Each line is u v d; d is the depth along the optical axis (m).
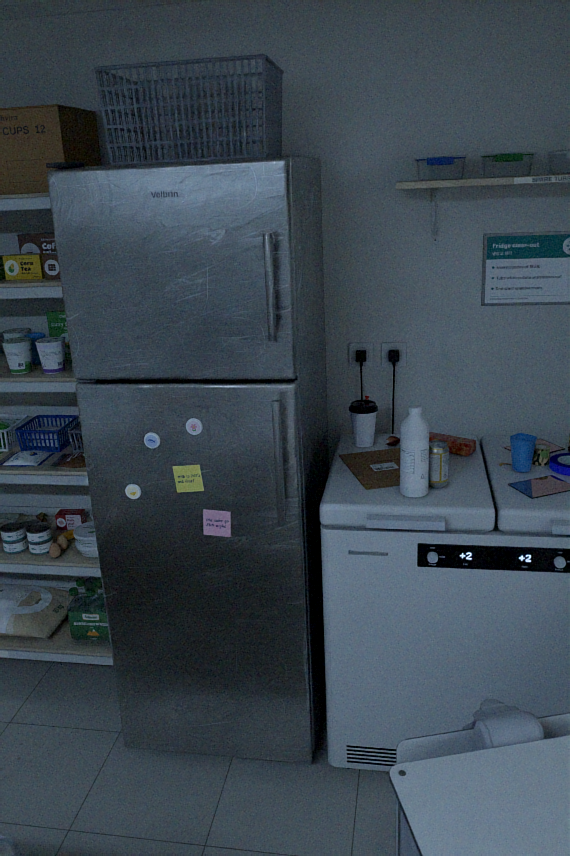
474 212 2.375
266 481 2.001
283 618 2.127
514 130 2.282
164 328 1.914
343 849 2.036
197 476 2.029
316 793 2.225
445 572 2.010
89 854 2.058
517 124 2.275
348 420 2.665
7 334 2.586
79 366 1.988
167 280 1.873
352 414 2.382
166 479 2.050
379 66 2.289
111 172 1.811
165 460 2.032
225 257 1.829
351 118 2.349
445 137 2.321
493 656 2.066
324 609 2.120
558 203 2.325
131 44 2.391
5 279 2.420
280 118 2.173
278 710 2.231
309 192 2.103
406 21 2.238
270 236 1.738
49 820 2.175
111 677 2.794
